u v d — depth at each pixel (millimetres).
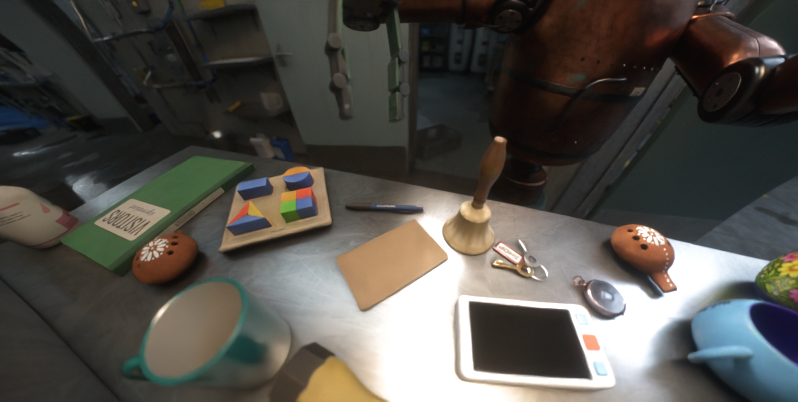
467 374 176
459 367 182
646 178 1013
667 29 329
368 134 1721
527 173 761
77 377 157
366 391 159
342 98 218
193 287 160
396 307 240
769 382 136
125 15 1684
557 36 395
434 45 5771
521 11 394
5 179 2150
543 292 250
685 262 272
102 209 367
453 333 219
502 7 396
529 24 414
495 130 659
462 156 2268
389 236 310
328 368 159
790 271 199
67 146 2929
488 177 227
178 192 374
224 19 1487
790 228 1458
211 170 430
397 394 181
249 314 151
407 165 1912
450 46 5325
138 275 226
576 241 306
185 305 159
